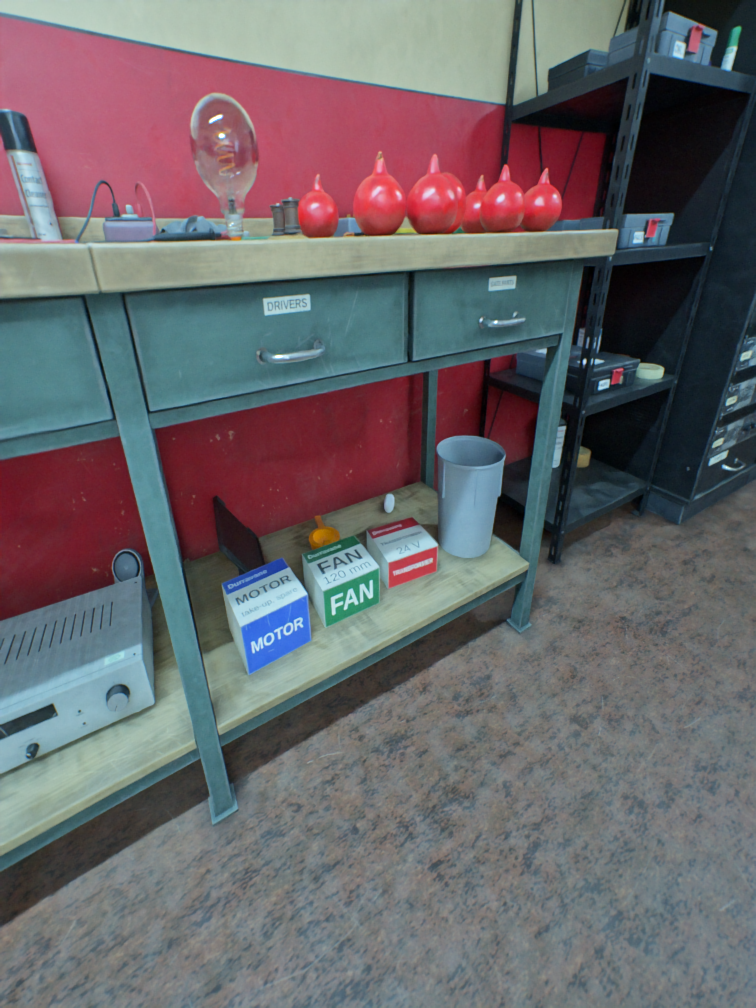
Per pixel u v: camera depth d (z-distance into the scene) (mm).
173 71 932
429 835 847
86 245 454
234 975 697
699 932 726
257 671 915
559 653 1209
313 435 1385
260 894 780
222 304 578
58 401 519
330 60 1076
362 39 1098
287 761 980
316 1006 665
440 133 1283
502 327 853
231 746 1014
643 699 1080
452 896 768
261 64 1006
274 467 1350
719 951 708
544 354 1586
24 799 718
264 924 746
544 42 1368
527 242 760
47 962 723
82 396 530
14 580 1080
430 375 1450
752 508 1806
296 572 1191
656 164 1552
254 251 537
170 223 924
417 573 1145
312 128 1102
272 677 901
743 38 1306
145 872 815
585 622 1302
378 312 702
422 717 1060
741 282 1404
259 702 852
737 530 1678
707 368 1526
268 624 896
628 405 1800
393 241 629
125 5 867
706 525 1713
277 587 952
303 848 836
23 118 785
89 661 795
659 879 783
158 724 819
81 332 509
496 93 1336
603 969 691
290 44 1023
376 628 1007
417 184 706
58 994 693
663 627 1276
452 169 1340
